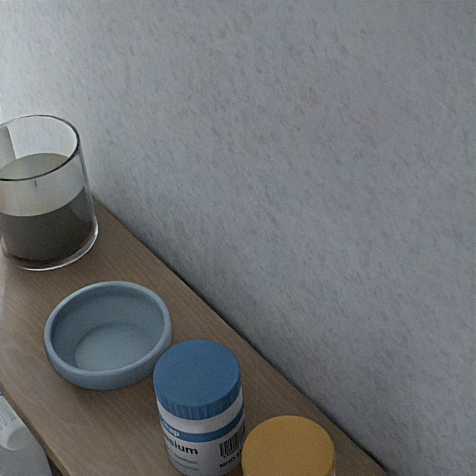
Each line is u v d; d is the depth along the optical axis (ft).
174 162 2.298
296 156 1.849
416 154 1.553
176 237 2.489
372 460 2.122
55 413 2.265
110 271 2.585
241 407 2.042
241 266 2.258
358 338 1.970
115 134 2.509
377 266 1.794
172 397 1.960
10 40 2.833
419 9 1.395
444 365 1.760
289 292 2.123
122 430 2.220
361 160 1.684
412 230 1.655
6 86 3.049
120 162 2.566
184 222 2.407
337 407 2.186
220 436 2.020
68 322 2.392
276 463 1.834
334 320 2.017
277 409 2.236
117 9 2.178
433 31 1.392
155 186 2.451
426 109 1.483
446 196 1.539
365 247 1.798
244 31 1.798
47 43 2.608
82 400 2.288
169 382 1.987
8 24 2.787
